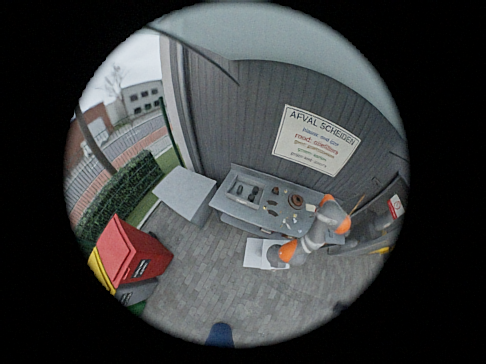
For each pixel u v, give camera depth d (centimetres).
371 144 39.1
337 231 29.6
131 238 57.4
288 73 47.1
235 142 117.0
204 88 79.9
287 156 100.6
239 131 104.5
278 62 43.3
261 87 64.3
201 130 123.2
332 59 13.6
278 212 101.3
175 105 106.2
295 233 83.0
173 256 113.0
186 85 81.0
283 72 48.1
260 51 32.5
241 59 49.8
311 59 23.5
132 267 37.3
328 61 17.0
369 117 28.8
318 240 36.8
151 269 62.7
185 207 121.7
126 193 134.7
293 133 81.1
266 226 90.4
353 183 74.4
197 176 162.5
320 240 36.3
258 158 119.9
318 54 16.1
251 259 123.0
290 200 109.9
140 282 42.8
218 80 70.2
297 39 12.5
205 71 65.2
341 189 89.5
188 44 15.5
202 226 157.9
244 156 126.6
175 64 60.9
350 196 86.4
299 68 40.2
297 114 67.7
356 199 82.3
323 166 86.2
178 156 190.3
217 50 33.1
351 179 73.7
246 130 100.5
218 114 98.4
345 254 83.4
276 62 43.9
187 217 112.2
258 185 119.8
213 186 150.8
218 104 89.7
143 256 54.4
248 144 111.9
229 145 123.7
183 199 130.0
